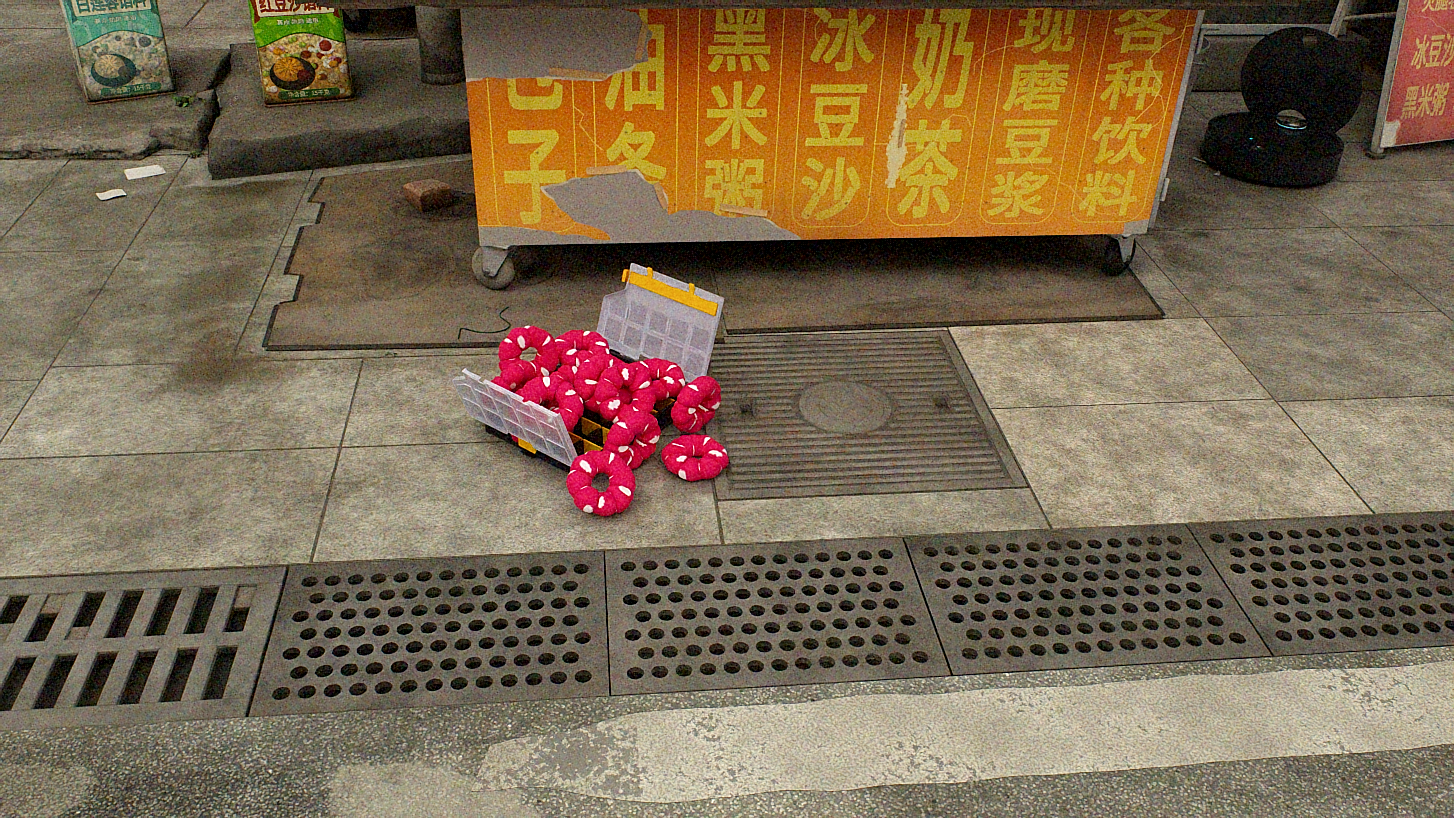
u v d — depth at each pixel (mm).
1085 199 2621
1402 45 3339
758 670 1772
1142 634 1819
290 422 2207
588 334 2338
